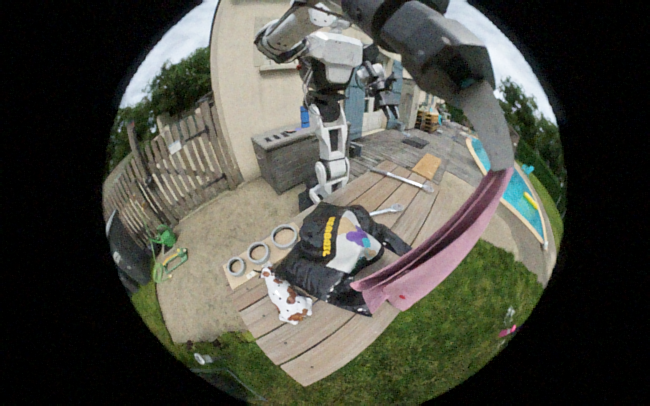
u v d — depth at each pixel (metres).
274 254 0.346
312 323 0.219
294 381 0.252
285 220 1.337
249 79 1.115
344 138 0.763
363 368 0.369
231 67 0.867
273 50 0.193
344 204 0.505
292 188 1.710
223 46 0.605
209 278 0.765
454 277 0.795
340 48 0.388
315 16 0.100
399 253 0.351
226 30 0.454
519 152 4.866
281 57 0.220
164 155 0.747
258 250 0.350
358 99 2.391
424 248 0.132
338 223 0.350
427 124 3.965
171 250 0.808
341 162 0.832
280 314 0.201
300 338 0.187
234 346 0.370
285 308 0.205
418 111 4.279
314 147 1.624
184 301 0.478
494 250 0.838
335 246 0.322
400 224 0.433
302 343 0.177
